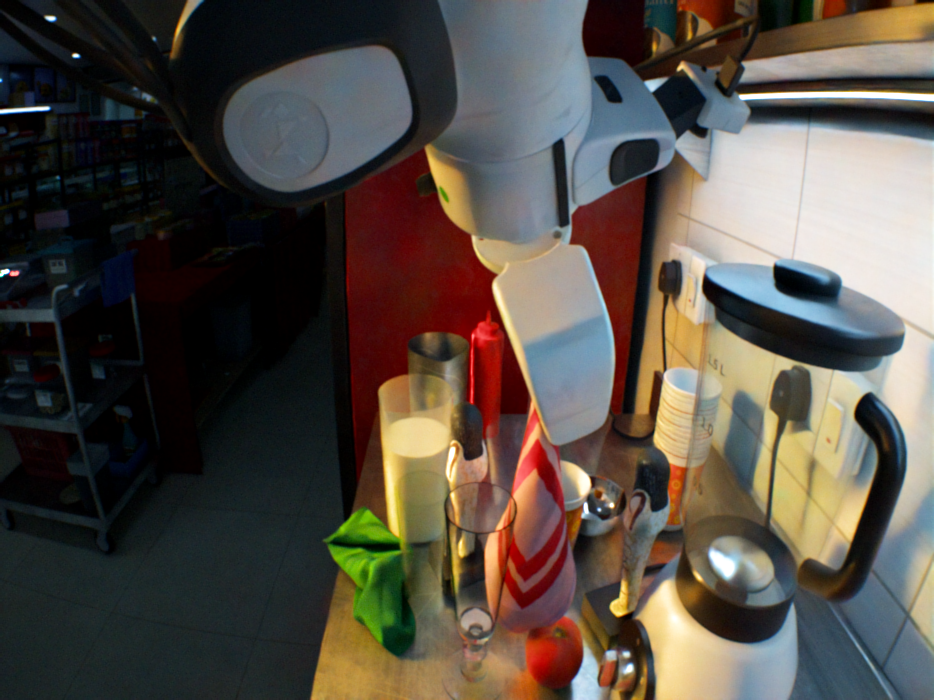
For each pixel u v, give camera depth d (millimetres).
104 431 2101
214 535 1856
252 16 136
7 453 2073
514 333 259
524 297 267
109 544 1630
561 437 289
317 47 139
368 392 1065
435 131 183
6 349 1637
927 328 338
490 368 845
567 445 876
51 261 1580
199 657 1360
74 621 1345
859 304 276
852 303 275
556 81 193
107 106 8205
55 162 2841
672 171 908
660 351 975
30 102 5256
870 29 207
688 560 362
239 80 140
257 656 1406
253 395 2923
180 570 1663
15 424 1435
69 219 1916
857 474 423
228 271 2461
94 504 1607
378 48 148
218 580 1655
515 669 486
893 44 193
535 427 403
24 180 2458
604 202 974
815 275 274
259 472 2261
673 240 913
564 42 180
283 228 3434
